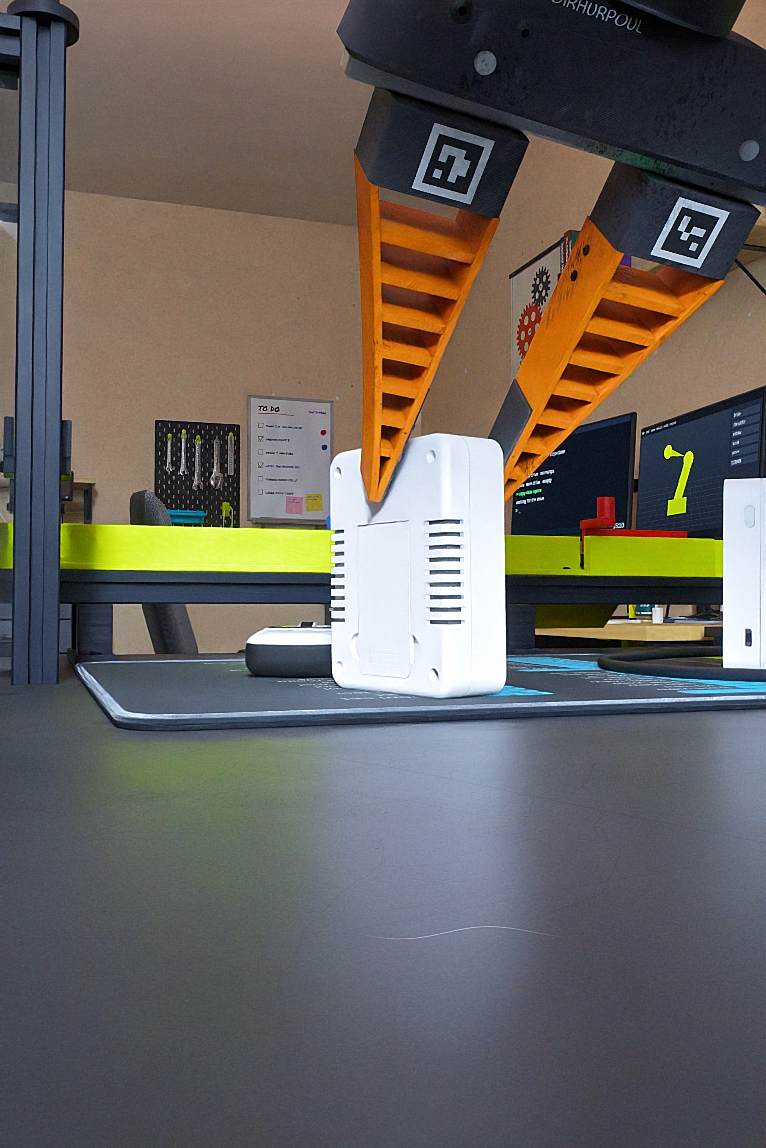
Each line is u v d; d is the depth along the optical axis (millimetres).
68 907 121
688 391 2819
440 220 316
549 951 106
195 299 4405
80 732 286
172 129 3704
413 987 96
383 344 320
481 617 351
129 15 2988
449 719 315
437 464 346
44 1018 88
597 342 348
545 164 3617
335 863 141
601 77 271
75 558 620
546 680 432
